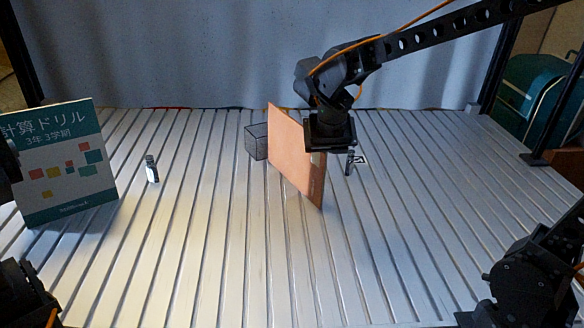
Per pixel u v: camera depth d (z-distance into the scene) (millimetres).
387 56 542
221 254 757
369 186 985
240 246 778
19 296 430
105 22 1156
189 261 738
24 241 762
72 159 782
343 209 899
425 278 732
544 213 931
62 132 746
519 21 1239
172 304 668
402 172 1059
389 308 679
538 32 1721
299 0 1184
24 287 433
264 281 705
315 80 628
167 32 1201
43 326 463
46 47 1193
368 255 776
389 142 1198
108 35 1176
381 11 1236
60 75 1238
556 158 1260
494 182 1033
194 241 784
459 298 697
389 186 990
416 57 1322
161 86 1297
